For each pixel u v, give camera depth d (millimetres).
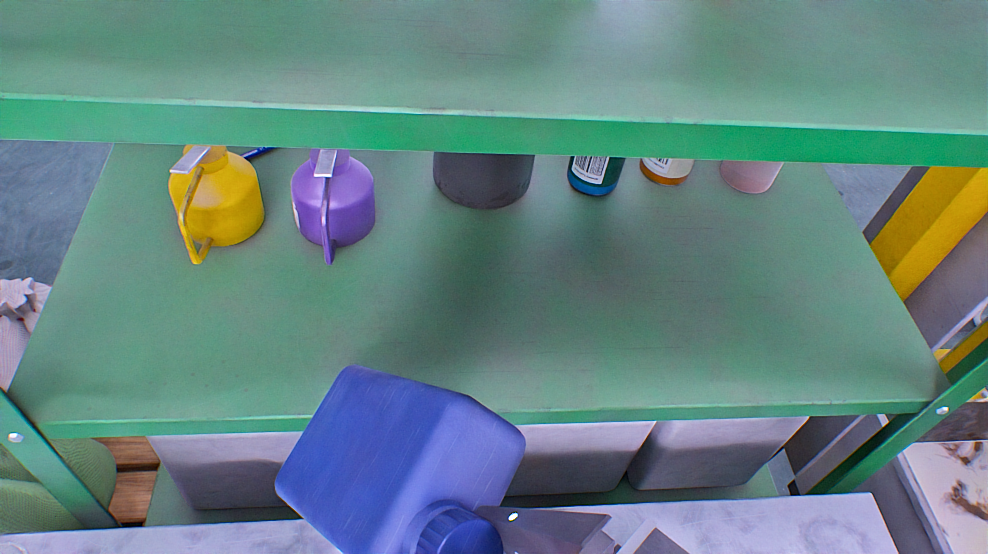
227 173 677
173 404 597
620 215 819
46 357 612
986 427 1421
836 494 800
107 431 592
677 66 419
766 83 418
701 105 394
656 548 276
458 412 364
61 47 361
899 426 786
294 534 699
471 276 730
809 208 867
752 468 977
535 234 782
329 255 676
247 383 618
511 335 686
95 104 340
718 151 403
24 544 664
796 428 885
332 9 416
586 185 824
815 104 409
